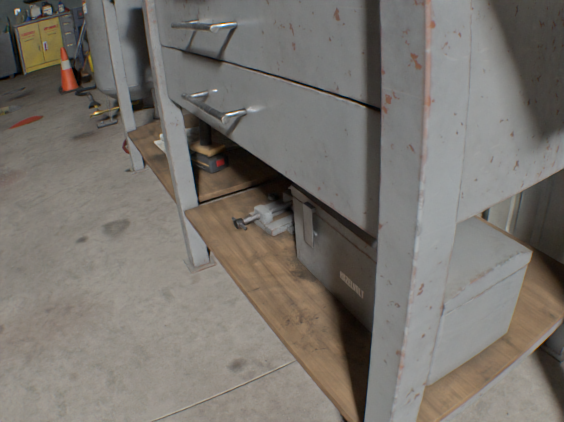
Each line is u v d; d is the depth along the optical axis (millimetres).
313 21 401
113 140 2401
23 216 1643
